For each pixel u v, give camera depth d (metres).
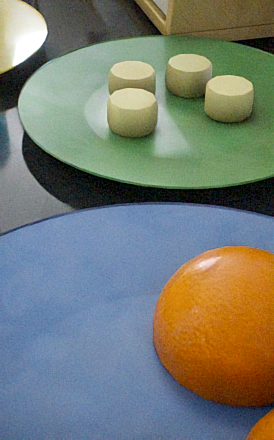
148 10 0.592
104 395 0.275
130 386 0.278
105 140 0.430
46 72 0.488
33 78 0.478
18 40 0.540
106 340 0.298
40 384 0.278
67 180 0.405
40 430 0.261
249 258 0.283
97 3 0.637
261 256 0.286
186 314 0.274
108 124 0.447
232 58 0.518
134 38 0.536
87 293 0.318
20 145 0.435
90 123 0.447
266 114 0.460
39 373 0.283
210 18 0.541
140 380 0.281
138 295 0.319
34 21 0.564
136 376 0.283
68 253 0.333
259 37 0.564
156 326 0.289
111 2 0.640
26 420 0.265
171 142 0.431
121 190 0.398
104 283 0.323
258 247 0.338
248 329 0.263
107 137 0.433
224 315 0.266
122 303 0.315
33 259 0.328
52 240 0.338
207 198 0.393
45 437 0.259
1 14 0.583
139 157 0.413
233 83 0.453
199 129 0.444
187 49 0.529
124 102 0.429
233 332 0.263
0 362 0.285
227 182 0.381
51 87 0.474
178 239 0.343
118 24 0.597
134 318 0.309
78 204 0.386
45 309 0.309
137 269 0.330
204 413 0.269
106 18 0.608
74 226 0.345
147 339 0.299
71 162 0.394
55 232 0.342
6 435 0.259
